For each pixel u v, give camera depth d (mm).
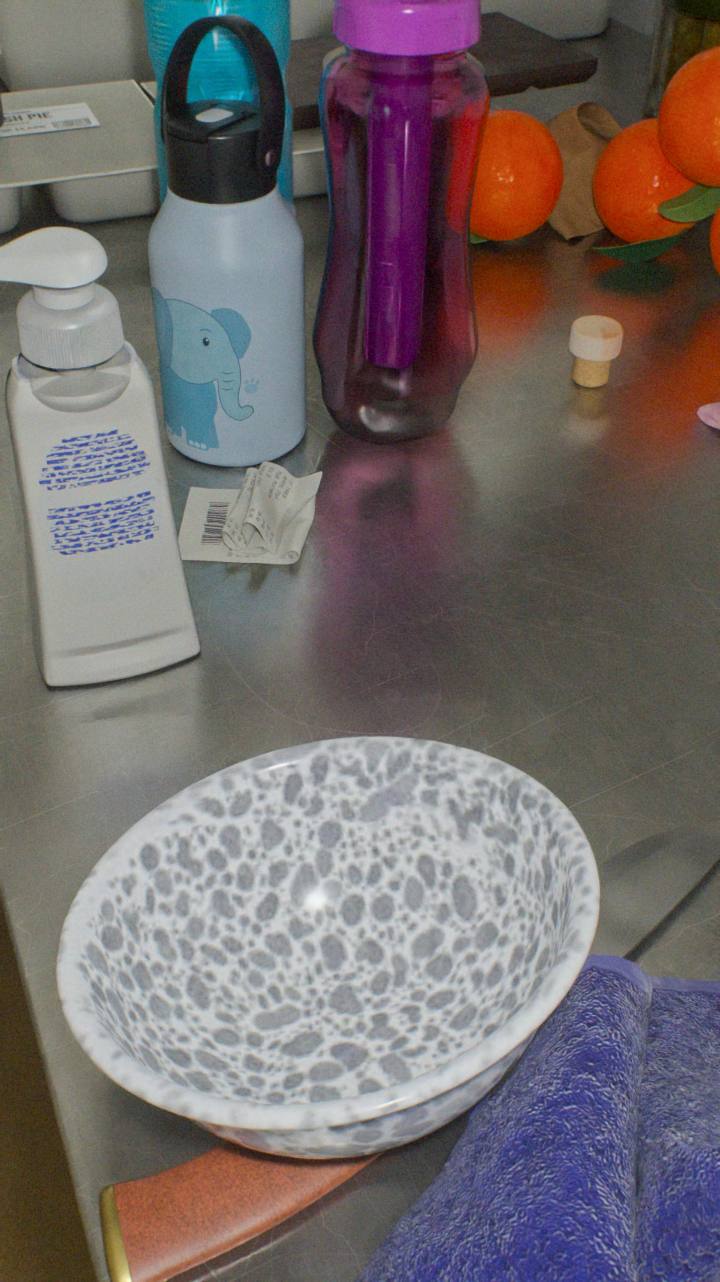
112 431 456
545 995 308
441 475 633
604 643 537
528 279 803
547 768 482
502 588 565
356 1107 290
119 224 860
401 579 569
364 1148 317
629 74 1119
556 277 806
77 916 364
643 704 509
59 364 430
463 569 575
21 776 475
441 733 495
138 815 462
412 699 510
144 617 502
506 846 390
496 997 379
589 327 683
